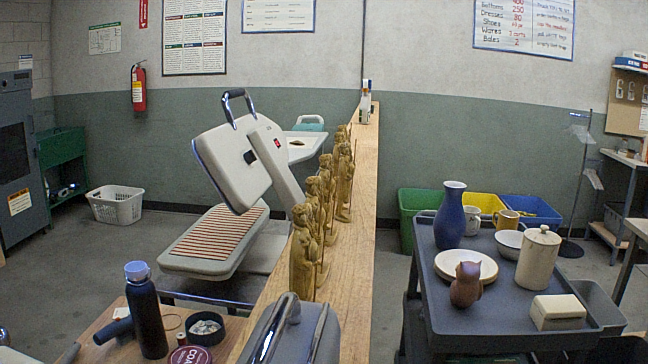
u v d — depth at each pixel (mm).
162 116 3452
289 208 1315
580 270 2769
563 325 849
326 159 634
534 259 1022
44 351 1673
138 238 3129
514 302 996
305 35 3107
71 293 2241
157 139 3528
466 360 1166
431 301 962
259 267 1319
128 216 3343
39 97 3295
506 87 3051
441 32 2980
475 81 3070
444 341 840
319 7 3022
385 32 3032
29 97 2638
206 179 3597
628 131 2982
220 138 1075
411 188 3384
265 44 3161
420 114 3209
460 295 944
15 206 2581
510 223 1356
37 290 2201
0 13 2522
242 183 1074
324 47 3123
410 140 3286
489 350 837
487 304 993
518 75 3006
